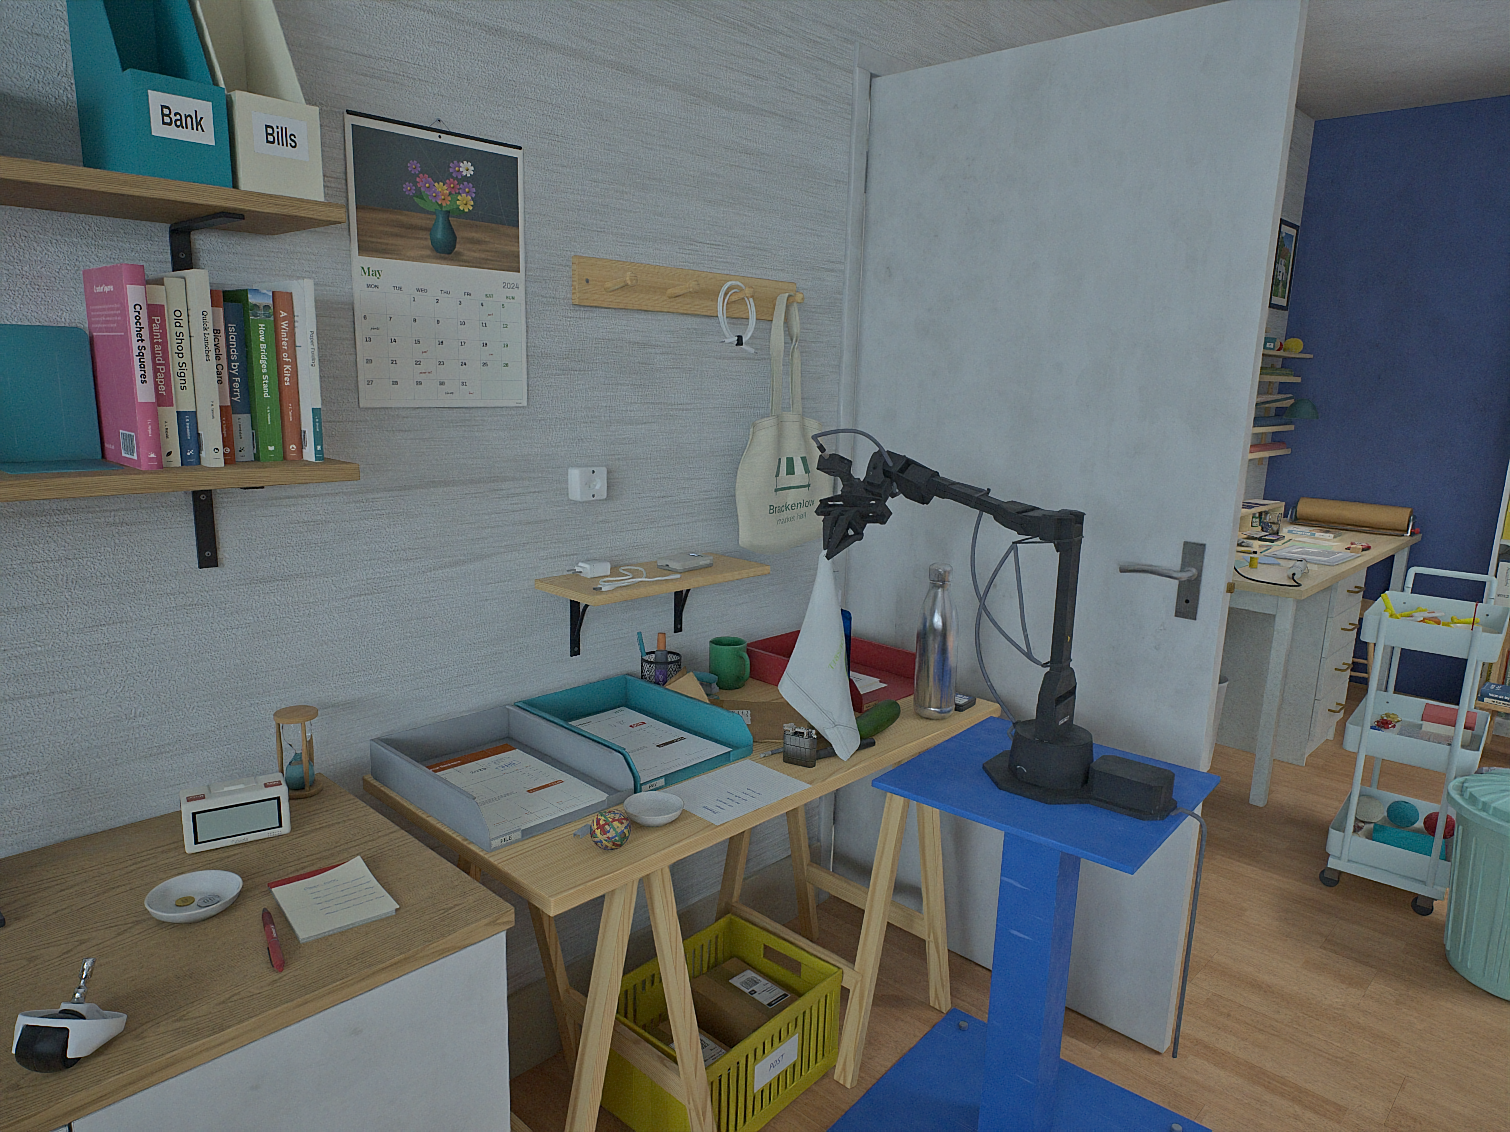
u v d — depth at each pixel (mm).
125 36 1208
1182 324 1833
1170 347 1853
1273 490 4775
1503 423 4130
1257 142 1708
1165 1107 1908
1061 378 2009
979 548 2193
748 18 1942
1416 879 2641
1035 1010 1677
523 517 1754
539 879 1277
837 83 2156
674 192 1880
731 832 1460
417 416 1578
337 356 1471
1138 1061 2035
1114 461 1955
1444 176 4159
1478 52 3492
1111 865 1378
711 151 1929
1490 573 3956
